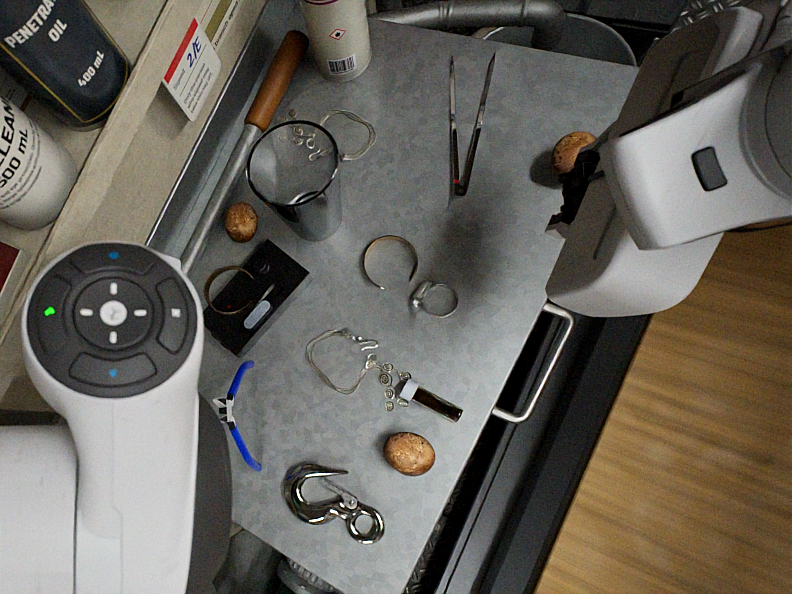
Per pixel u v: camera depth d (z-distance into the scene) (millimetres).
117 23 407
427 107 648
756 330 534
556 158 560
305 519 599
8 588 227
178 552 238
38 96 360
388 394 601
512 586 1052
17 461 246
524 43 989
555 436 1075
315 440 623
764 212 280
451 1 767
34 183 352
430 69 655
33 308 224
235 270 696
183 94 557
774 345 527
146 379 221
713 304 549
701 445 532
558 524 571
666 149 286
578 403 1069
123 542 232
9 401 588
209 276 662
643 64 406
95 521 230
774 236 543
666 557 526
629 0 1004
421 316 607
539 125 600
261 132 706
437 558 1322
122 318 225
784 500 505
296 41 690
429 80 653
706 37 357
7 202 351
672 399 546
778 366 524
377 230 642
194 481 250
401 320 614
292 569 1238
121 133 384
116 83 373
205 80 578
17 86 402
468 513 1211
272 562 1403
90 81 355
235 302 660
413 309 611
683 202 287
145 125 587
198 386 685
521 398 1204
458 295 597
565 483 1053
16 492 236
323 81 701
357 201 657
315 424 626
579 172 437
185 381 227
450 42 652
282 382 648
